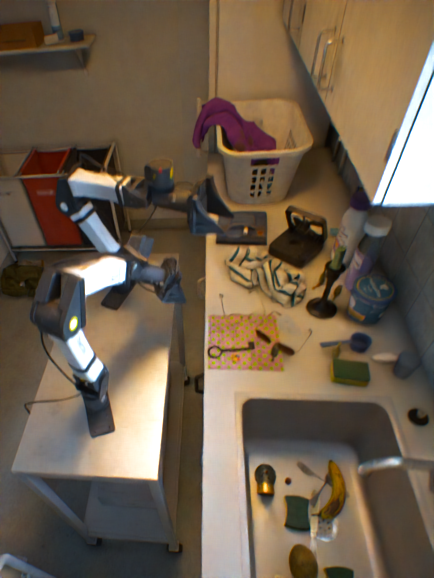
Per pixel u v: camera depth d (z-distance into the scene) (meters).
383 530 1.010
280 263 1.322
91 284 0.825
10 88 2.452
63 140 2.679
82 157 2.711
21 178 2.554
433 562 0.794
